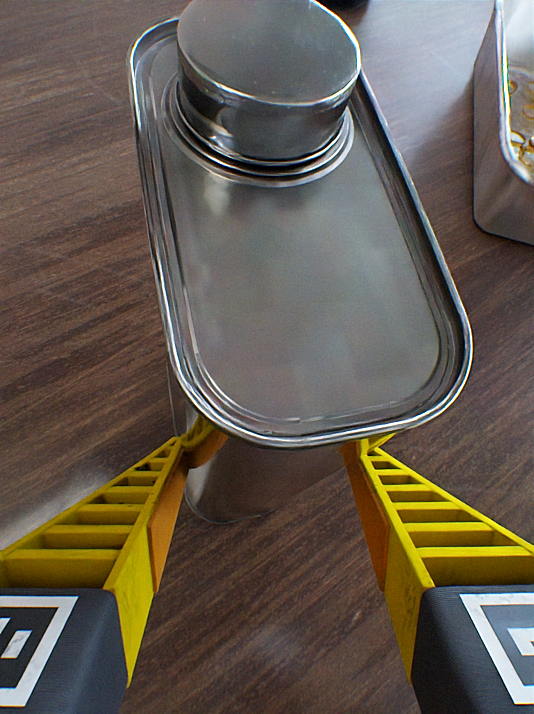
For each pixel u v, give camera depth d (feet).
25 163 1.033
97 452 0.810
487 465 0.911
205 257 0.289
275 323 0.278
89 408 0.839
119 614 0.256
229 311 0.277
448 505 0.335
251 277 0.288
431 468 0.891
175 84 0.339
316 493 0.839
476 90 1.328
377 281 0.302
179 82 0.309
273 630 0.742
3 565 0.279
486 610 0.233
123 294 0.940
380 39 1.423
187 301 0.276
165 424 0.848
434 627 0.232
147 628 0.717
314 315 0.284
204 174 0.316
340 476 0.859
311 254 0.303
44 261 0.943
